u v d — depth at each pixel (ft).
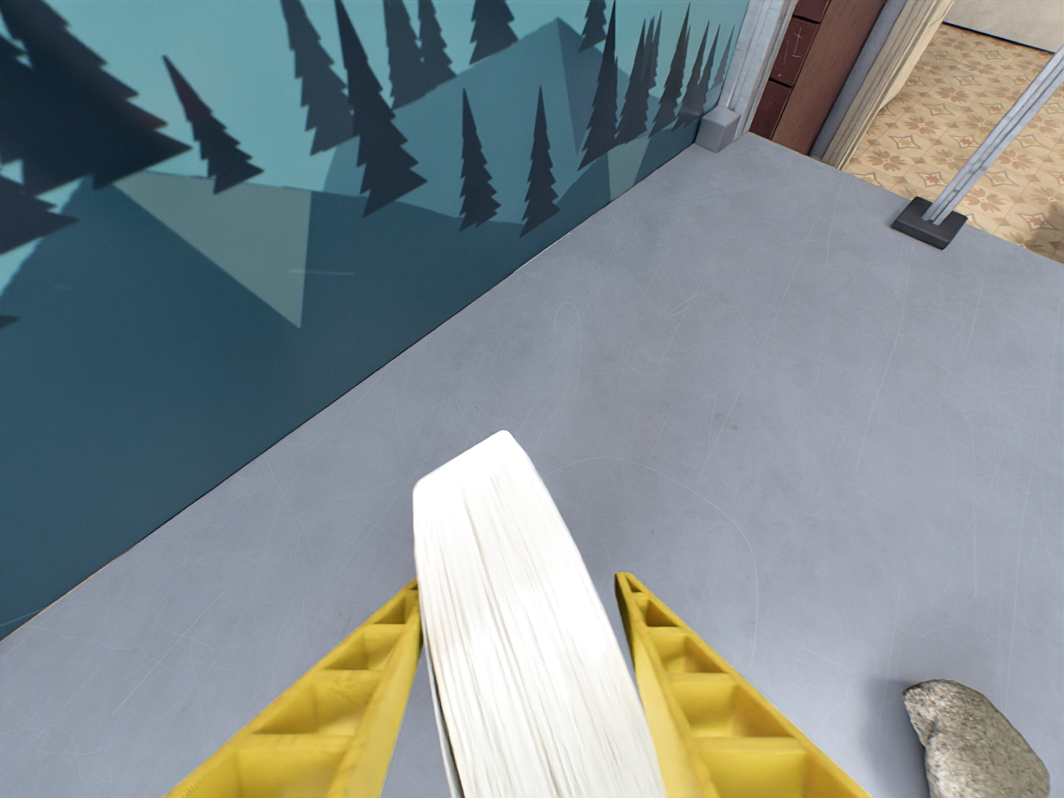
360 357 1.348
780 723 0.247
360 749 0.225
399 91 0.962
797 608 1.075
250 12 0.717
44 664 1.023
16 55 0.580
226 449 1.191
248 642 1.044
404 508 1.205
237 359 1.060
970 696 0.871
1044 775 0.821
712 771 0.231
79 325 0.798
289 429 1.313
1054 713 0.967
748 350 1.468
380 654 0.325
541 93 1.250
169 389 0.985
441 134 1.098
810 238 1.743
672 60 1.594
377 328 1.328
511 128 1.246
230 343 1.024
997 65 8.174
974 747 0.819
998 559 1.130
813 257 1.689
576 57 1.264
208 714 0.974
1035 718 0.963
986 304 1.565
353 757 0.221
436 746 0.944
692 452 1.284
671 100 1.740
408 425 1.333
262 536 1.169
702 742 0.234
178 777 0.920
